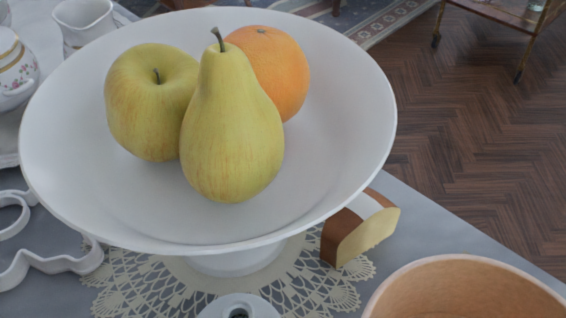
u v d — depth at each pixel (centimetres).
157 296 38.7
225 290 39.1
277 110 30.1
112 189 33.4
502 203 162.5
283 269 40.5
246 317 37.5
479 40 232.9
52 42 63.8
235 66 26.3
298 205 32.7
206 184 28.6
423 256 41.6
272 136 28.4
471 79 211.0
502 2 204.6
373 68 35.5
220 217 32.3
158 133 30.6
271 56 32.0
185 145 28.4
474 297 35.1
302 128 38.5
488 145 182.1
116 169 35.1
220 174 27.8
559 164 175.4
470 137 185.1
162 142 31.3
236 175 27.9
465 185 168.0
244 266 39.7
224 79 26.3
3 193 44.0
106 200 32.1
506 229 155.0
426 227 43.7
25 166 28.2
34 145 30.2
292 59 32.8
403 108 196.9
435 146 181.5
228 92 26.6
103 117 36.9
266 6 253.5
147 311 37.8
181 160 29.3
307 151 36.7
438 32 219.0
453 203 162.4
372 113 33.8
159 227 31.4
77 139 34.1
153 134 30.7
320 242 39.2
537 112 195.7
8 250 41.7
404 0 259.0
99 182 33.2
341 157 34.7
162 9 250.6
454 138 184.6
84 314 37.7
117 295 38.7
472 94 203.6
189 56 32.5
